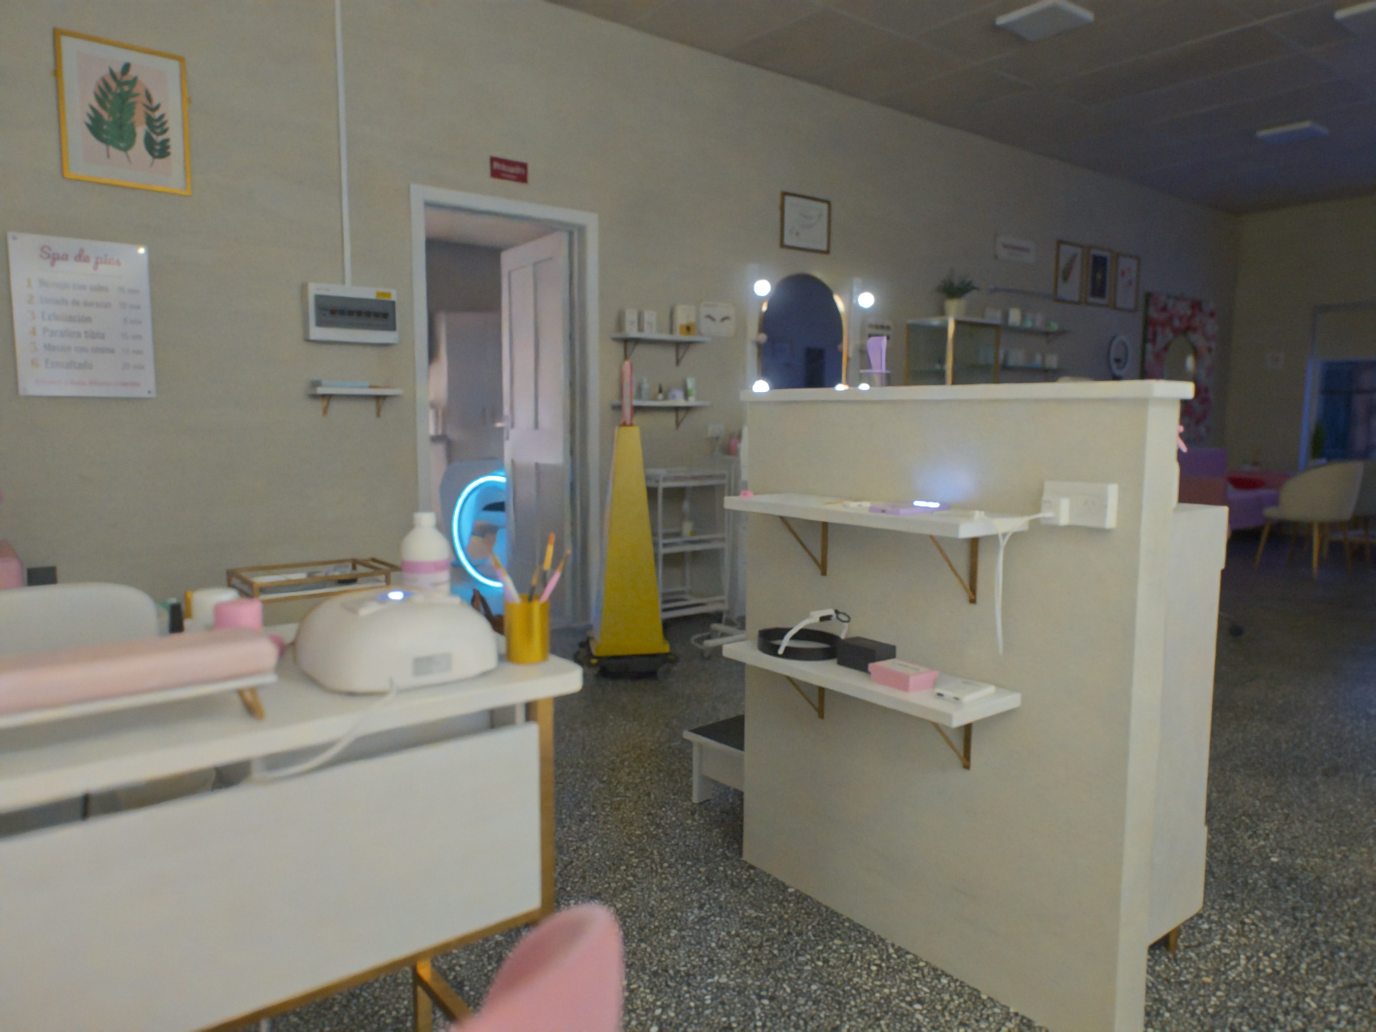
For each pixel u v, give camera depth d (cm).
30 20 335.4
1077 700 164.8
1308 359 890.8
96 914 95.9
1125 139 677.8
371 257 414.6
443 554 142.3
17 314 338.6
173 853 99.8
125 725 103.1
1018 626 172.9
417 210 424.1
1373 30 477.9
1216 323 917.7
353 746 119.8
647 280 505.2
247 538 393.5
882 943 200.7
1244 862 238.9
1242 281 930.4
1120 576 157.5
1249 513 822.4
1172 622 179.1
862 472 199.4
